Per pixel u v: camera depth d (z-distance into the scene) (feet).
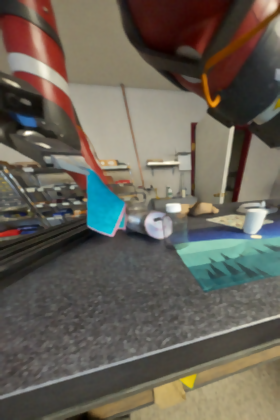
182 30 0.327
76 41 3.529
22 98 0.725
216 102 0.473
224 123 0.680
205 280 0.705
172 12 0.293
